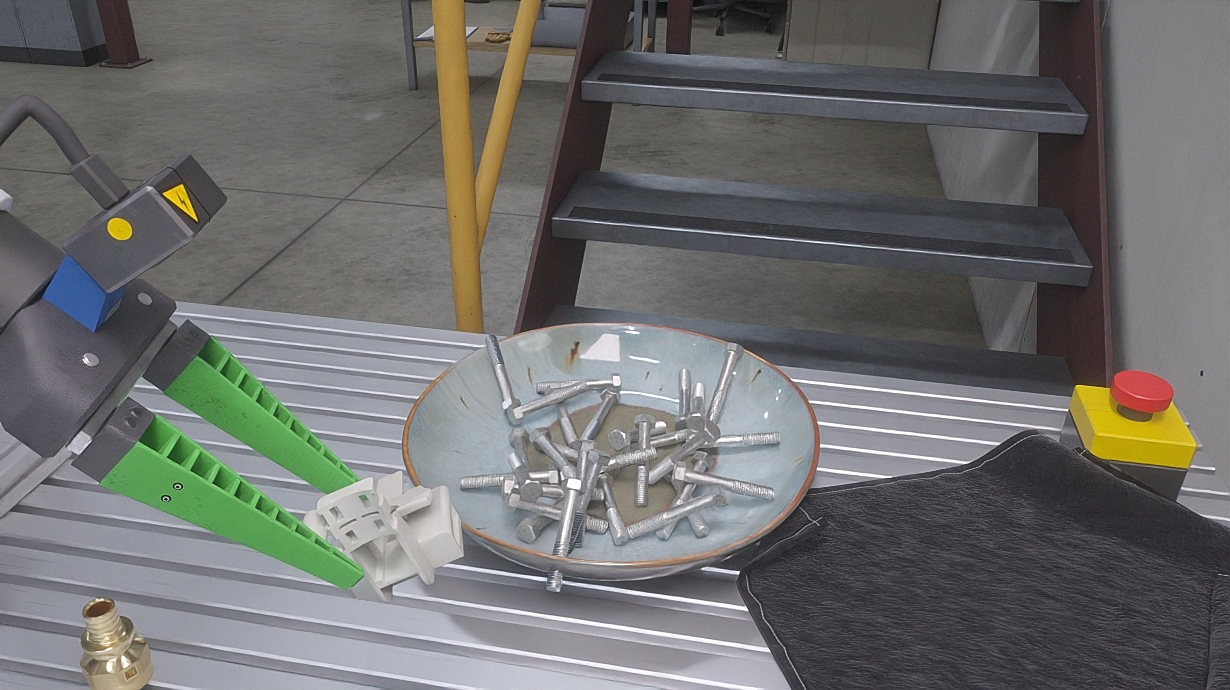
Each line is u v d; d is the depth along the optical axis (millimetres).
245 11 6033
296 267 2856
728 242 1722
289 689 548
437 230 3110
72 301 357
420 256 2936
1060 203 1859
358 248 2980
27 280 350
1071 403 749
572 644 580
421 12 6091
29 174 3492
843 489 707
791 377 849
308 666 567
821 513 683
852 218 1783
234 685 550
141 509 682
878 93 1830
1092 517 676
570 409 780
